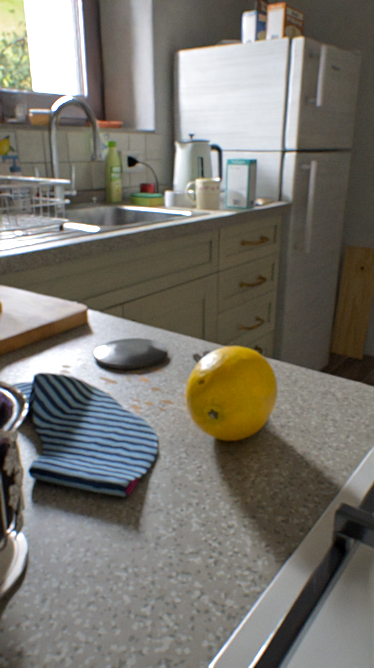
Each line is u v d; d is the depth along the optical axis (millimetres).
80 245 1147
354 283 2759
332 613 232
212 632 228
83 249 1156
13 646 222
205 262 1622
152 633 227
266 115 1909
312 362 2454
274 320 2093
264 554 271
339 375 2610
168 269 1479
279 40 1807
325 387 457
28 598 245
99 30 2075
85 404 419
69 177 1822
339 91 2052
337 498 306
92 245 1175
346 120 2167
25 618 235
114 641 224
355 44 2478
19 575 255
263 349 2068
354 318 2788
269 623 227
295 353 2264
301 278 2145
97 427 386
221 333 1777
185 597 245
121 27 2051
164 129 2176
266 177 1976
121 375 479
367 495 271
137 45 2048
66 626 231
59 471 321
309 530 288
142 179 2119
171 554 270
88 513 300
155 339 568
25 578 256
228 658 211
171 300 1508
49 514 299
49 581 254
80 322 608
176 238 1466
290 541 280
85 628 230
